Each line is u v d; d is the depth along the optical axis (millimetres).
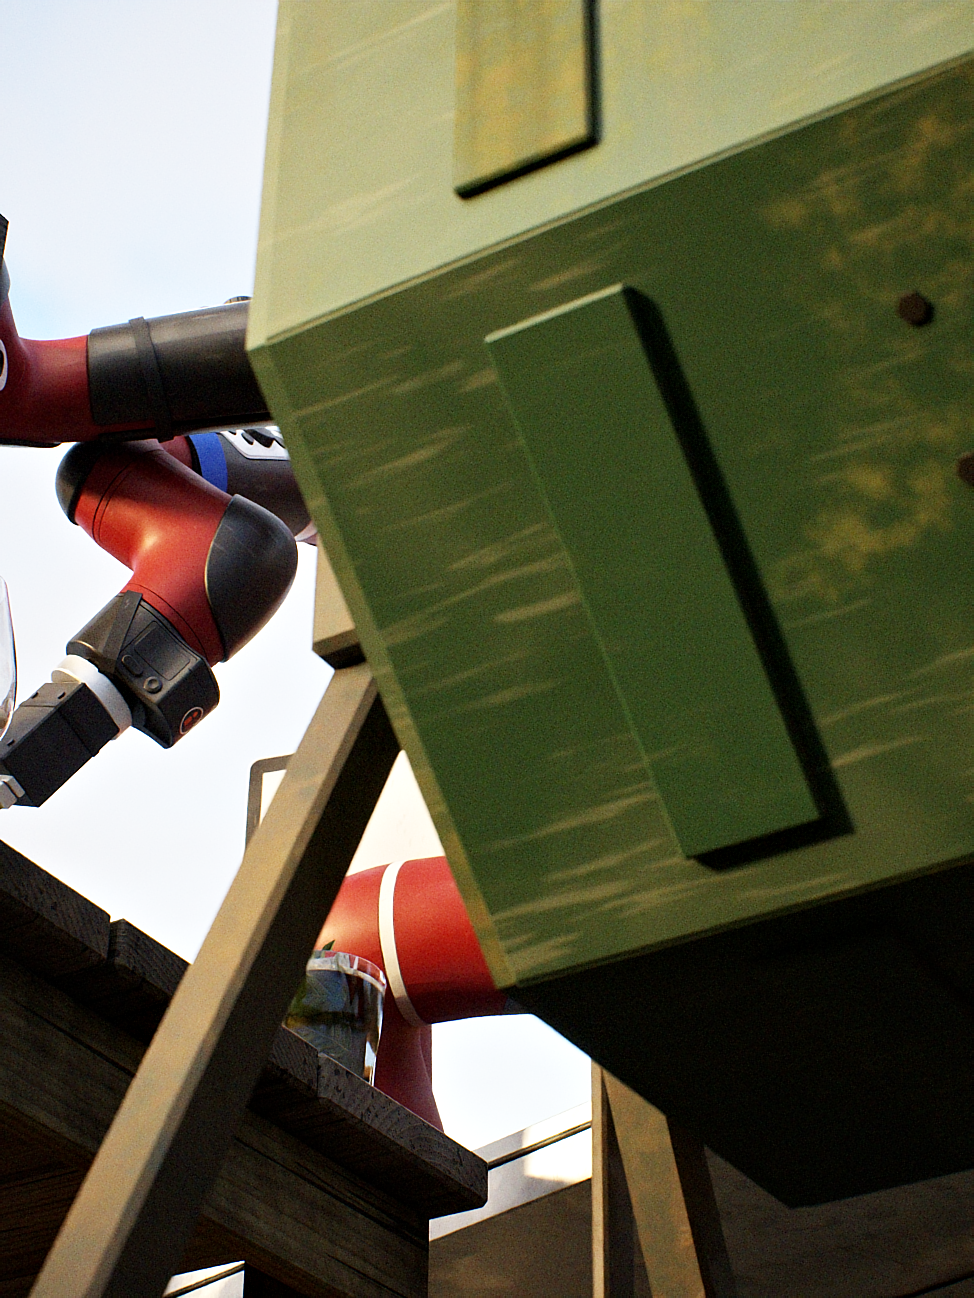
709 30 811
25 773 1784
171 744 1843
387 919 2130
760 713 813
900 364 775
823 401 787
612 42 833
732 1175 1754
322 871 909
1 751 1787
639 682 825
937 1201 1794
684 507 806
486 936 873
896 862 813
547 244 807
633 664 824
